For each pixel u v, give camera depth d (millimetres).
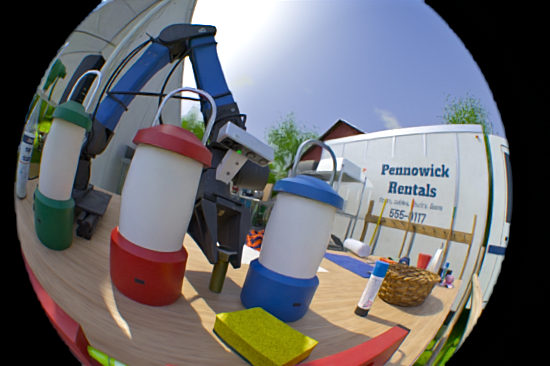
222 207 280
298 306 210
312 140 252
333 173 269
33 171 1220
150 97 1645
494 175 578
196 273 285
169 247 172
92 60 688
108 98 257
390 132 2388
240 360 121
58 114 90
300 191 217
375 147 2645
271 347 125
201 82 323
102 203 294
